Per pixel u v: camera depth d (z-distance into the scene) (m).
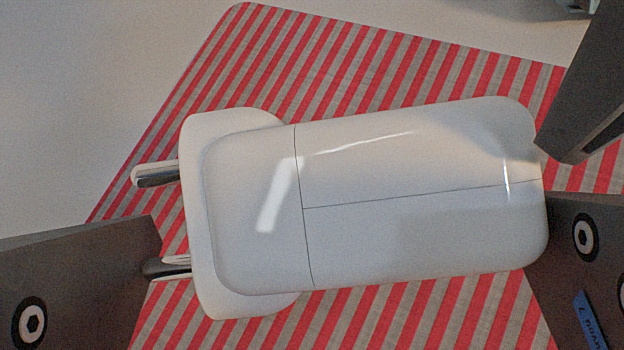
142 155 0.316
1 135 0.363
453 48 0.295
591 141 0.075
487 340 0.218
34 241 0.073
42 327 0.070
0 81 0.393
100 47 0.381
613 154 0.242
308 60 0.319
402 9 0.323
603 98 0.060
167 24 0.374
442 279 0.235
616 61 0.056
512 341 0.216
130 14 0.391
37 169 0.338
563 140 0.069
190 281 0.267
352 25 0.324
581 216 0.077
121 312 0.096
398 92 0.291
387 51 0.307
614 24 0.054
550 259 0.090
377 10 0.328
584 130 0.065
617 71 0.056
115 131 0.336
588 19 0.285
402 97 0.288
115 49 0.375
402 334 0.228
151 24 0.378
